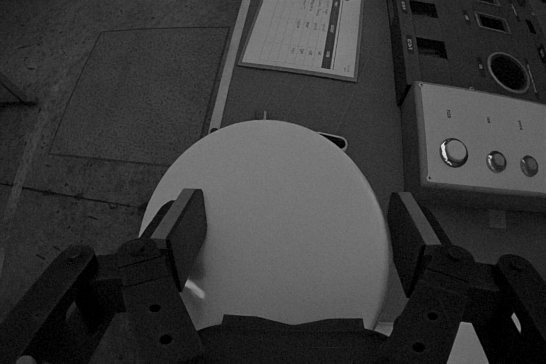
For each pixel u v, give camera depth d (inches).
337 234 4.45
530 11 15.68
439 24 15.16
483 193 11.50
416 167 12.34
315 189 4.77
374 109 15.46
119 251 3.41
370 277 4.13
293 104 15.79
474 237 12.88
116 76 62.30
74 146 56.79
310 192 4.79
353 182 4.60
